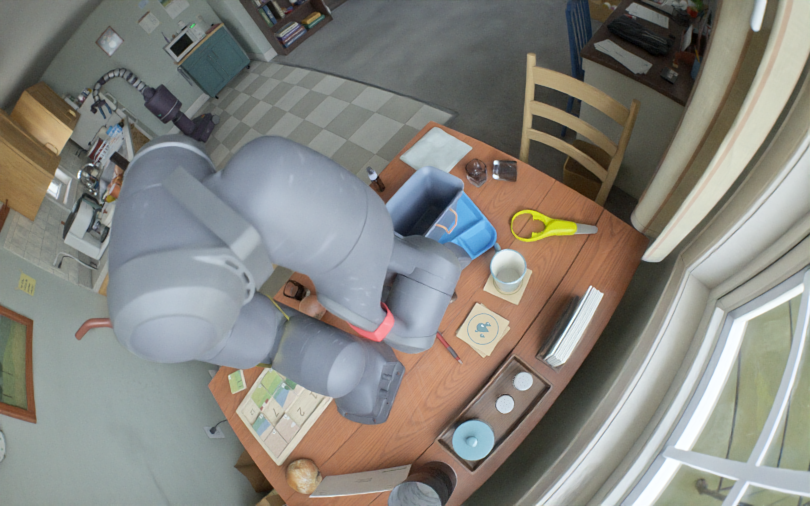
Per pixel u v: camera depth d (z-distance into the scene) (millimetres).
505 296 764
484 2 2557
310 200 236
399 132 2106
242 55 3247
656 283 688
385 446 717
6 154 671
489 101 1982
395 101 2250
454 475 625
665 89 809
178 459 957
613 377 589
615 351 720
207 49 2860
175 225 184
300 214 234
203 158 259
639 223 533
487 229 840
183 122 2755
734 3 105
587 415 580
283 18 2885
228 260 198
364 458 719
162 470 835
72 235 1096
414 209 850
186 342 180
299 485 676
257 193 213
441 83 2187
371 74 2494
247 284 227
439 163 970
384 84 2378
